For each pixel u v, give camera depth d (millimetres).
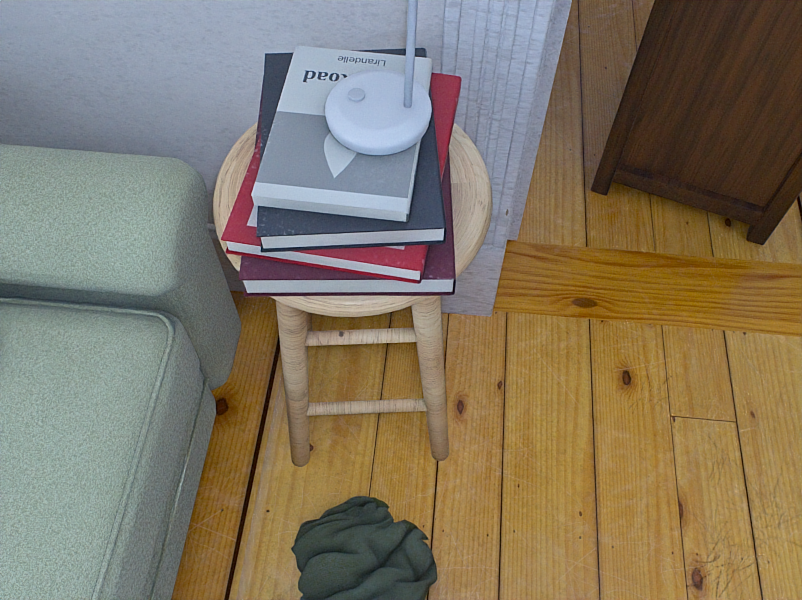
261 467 1260
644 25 1838
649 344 1386
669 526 1215
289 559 1184
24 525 770
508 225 1214
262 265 758
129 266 870
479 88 955
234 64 981
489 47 896
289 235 717
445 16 863
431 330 940
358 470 1259
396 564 1129
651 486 1249
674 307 1421
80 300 962
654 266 1469
